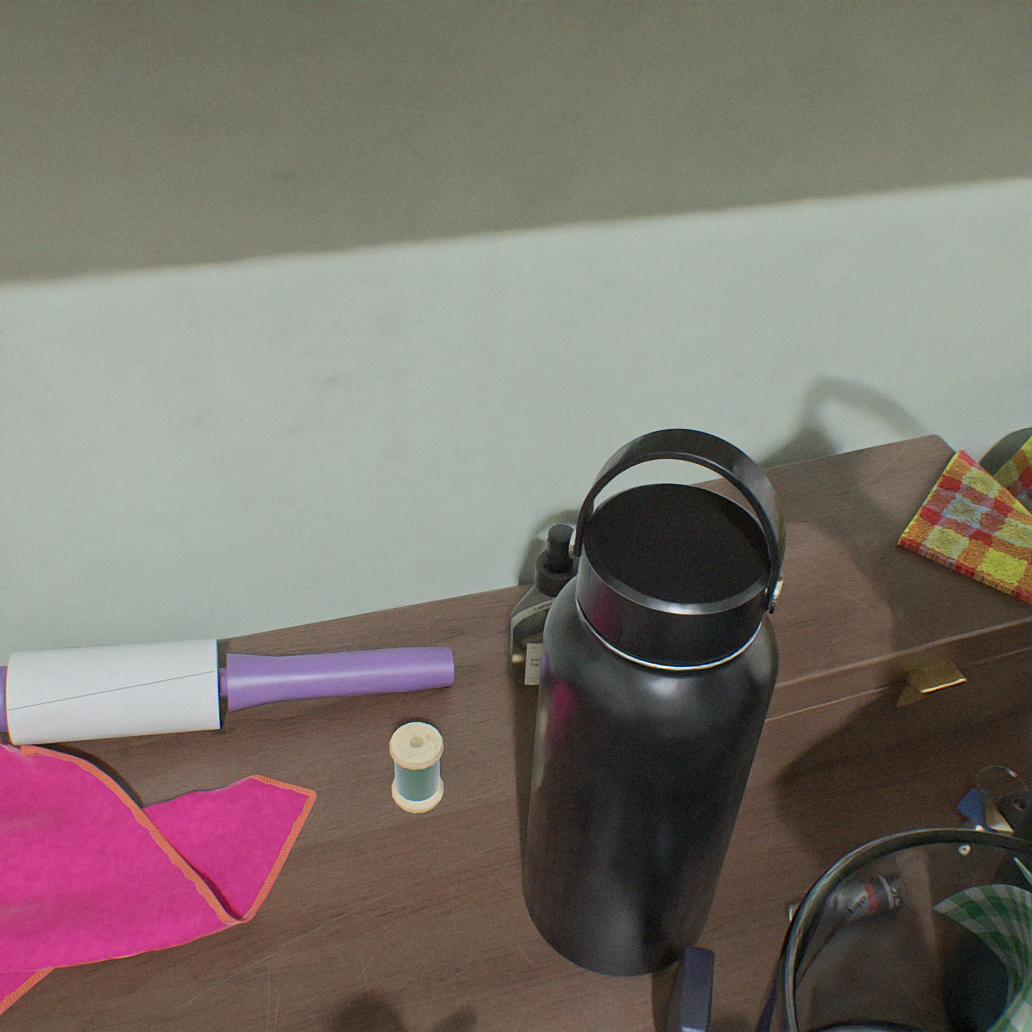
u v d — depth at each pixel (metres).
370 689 0.629
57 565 0.642
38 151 0.496
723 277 0.645
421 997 0.519
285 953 0.532
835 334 0.697
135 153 0.508
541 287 0.615
